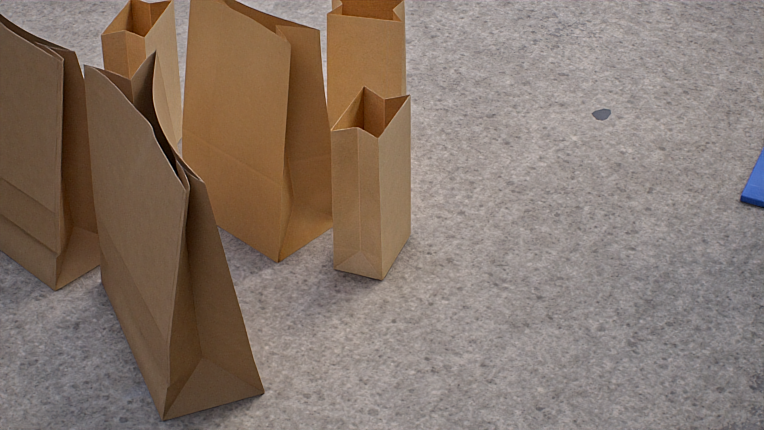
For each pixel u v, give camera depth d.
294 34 2.484
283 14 3.189
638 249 2.659
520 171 2.814
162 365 2.338
